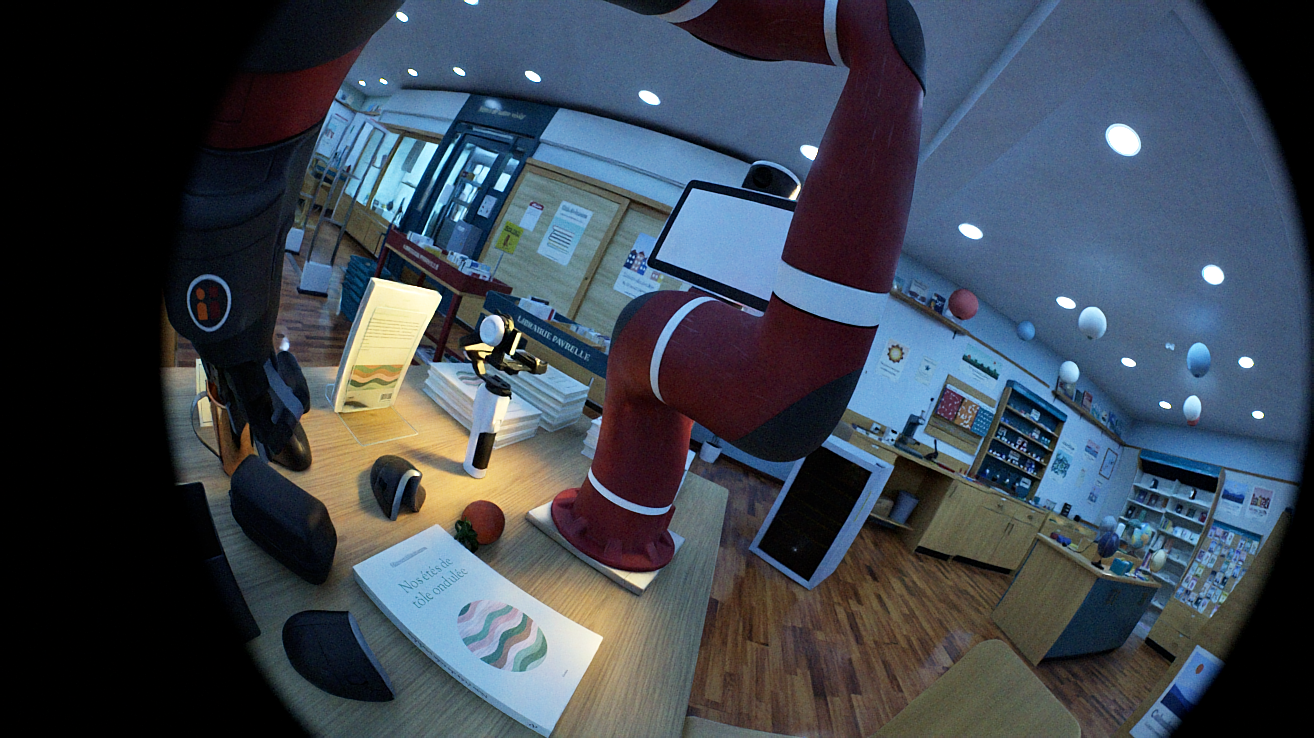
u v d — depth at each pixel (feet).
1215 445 5.800
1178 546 5.939
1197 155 1.811
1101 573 4.414
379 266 5.829
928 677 4.287
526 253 11.993
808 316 1.074
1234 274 2.282
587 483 1.737
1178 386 7.110
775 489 12.599
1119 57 1.946
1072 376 10.011
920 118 0.909
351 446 1.091
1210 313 3.716
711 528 2.528
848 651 4.820
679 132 11.949
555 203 11.994
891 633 5.675
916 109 0.873
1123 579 4.314
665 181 11.918
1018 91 3.667
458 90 12.776
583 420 3.391
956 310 11.106
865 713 3.286
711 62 7.482
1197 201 2.437
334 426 1.080
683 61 7.759
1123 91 2.399
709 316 1.356
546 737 0.544
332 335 5.141
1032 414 12.977
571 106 12.350
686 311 1.381
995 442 13.029
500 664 0.687
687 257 1.867
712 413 1.281
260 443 0.258
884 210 0.950
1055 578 5.807
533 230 12.003
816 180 1.004
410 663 0.485
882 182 0.919
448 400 2.063
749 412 1.199
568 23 6.894
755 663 4.003
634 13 6.192
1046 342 12.882
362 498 0.914
